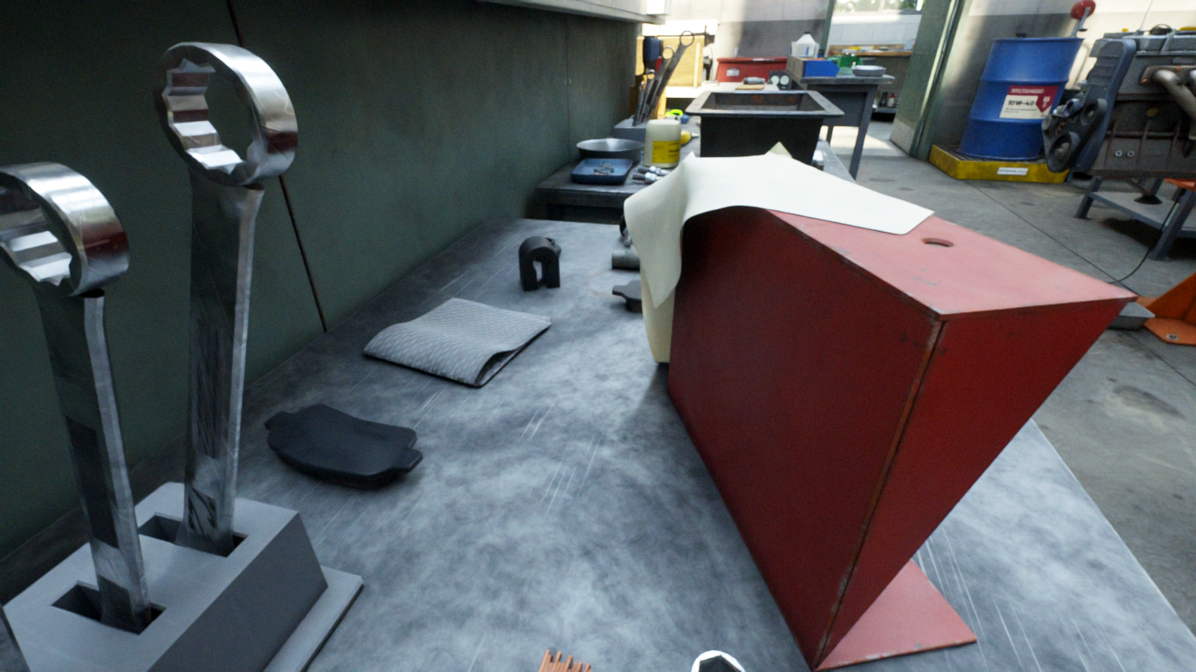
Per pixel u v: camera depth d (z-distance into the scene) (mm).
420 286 588
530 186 1008
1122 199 3176
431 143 662
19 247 117
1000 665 226
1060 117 2092
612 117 1596
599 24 1337
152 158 346
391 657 233
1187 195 2629
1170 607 247
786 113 835
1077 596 253
